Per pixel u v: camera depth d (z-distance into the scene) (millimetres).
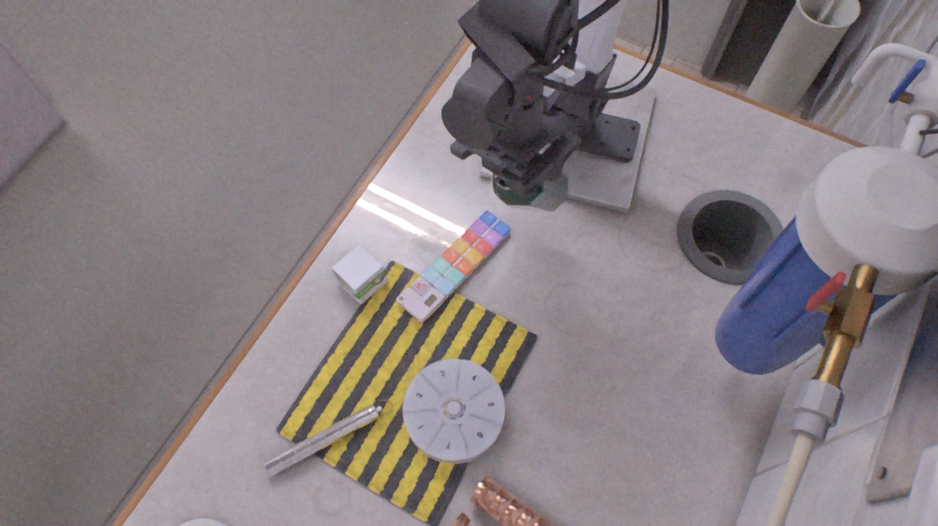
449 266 988
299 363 949
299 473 888
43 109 2085
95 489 1712
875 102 1269
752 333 772
